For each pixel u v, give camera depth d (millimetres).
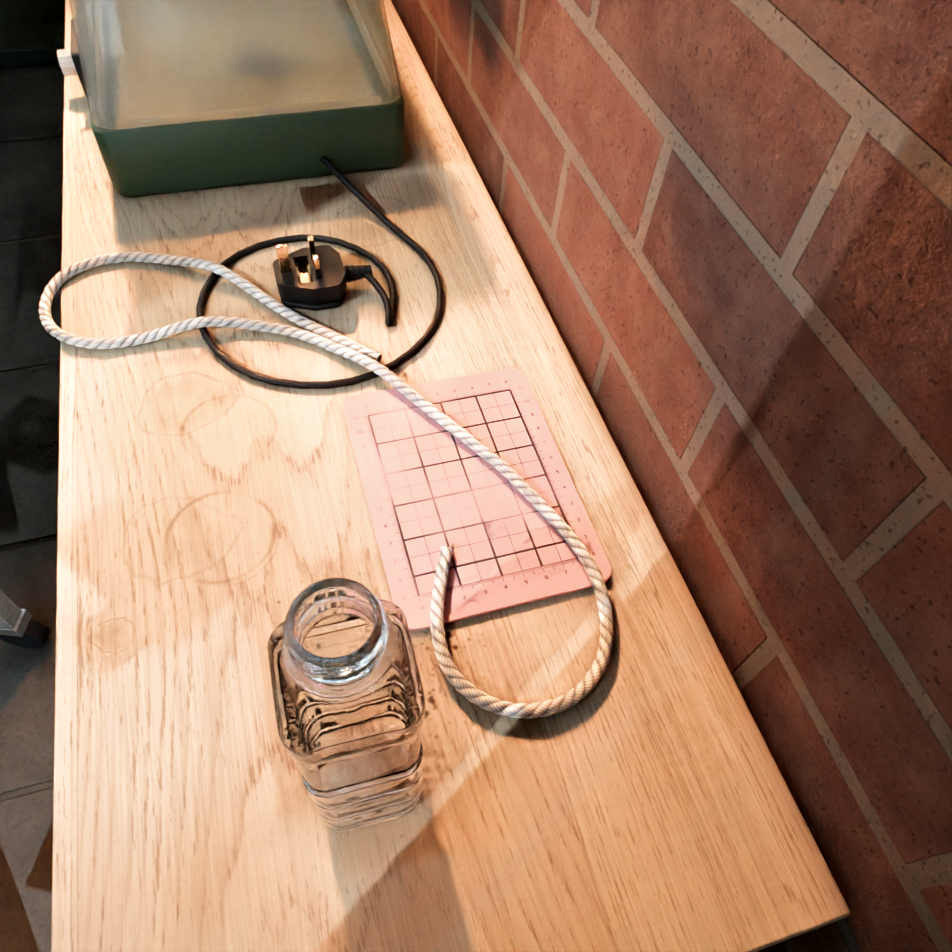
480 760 387
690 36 353
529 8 523
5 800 1064
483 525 466
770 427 355
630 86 414
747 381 365
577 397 536
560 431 517
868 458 297
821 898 360
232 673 406
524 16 535
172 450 488
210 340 539
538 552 457
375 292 587
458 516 469
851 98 269
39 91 2110
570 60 479
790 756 396
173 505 464
